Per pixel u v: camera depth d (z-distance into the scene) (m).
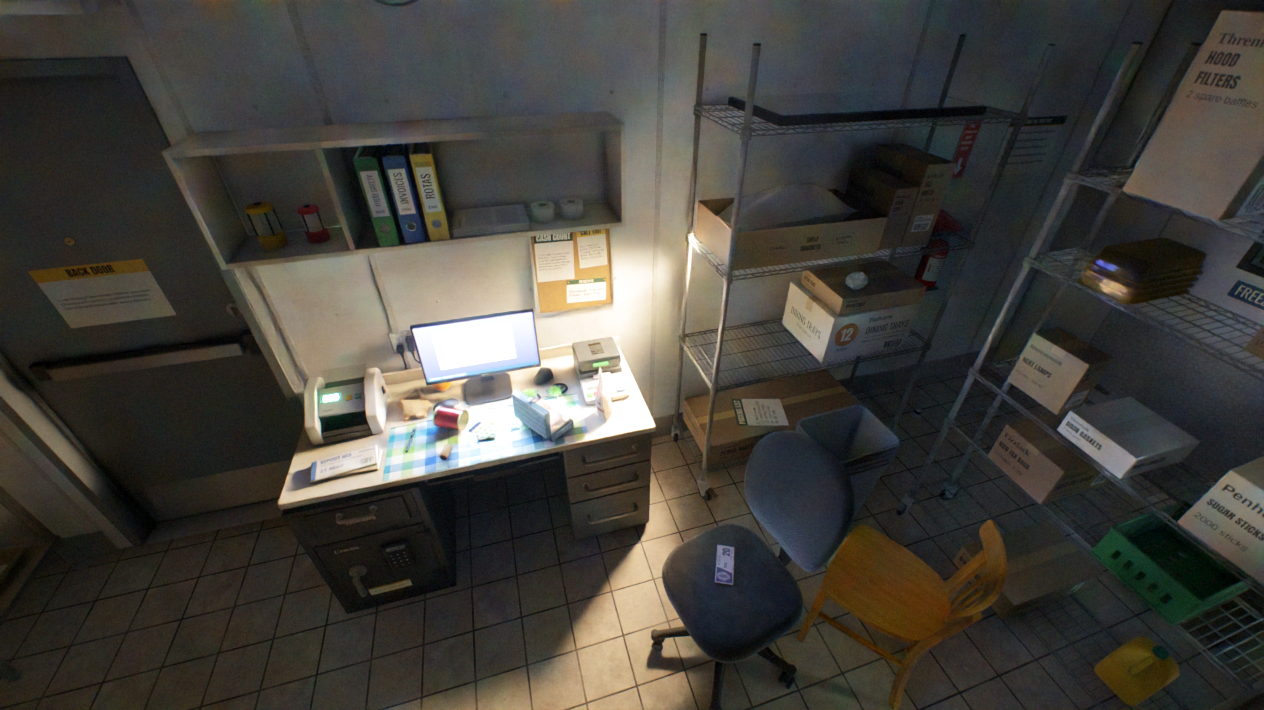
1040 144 2.741
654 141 2.110
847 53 2.140
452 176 1.940
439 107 1.807
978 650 2.135
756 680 2.033
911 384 2.772
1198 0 2.392
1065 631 2.200
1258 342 1.328
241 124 1.661
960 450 3.081
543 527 2.600
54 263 1.801
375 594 2.196
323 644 2.114
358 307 2.132
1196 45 1.492
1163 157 1.386
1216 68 1.252
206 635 2.130
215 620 2.182
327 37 1.602
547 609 2.256
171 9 1.456
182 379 2.179
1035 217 3.068
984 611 2.271
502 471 2.057
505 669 2.051
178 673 2.008
